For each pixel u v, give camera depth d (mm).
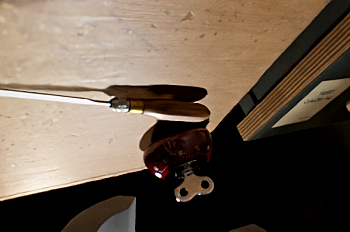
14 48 183
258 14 240
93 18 186
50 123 263
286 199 2169
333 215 1723
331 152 1689
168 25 214
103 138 321
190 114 299
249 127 642
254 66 308
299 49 550
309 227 1893
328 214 1748
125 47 217
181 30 223
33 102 231
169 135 345
